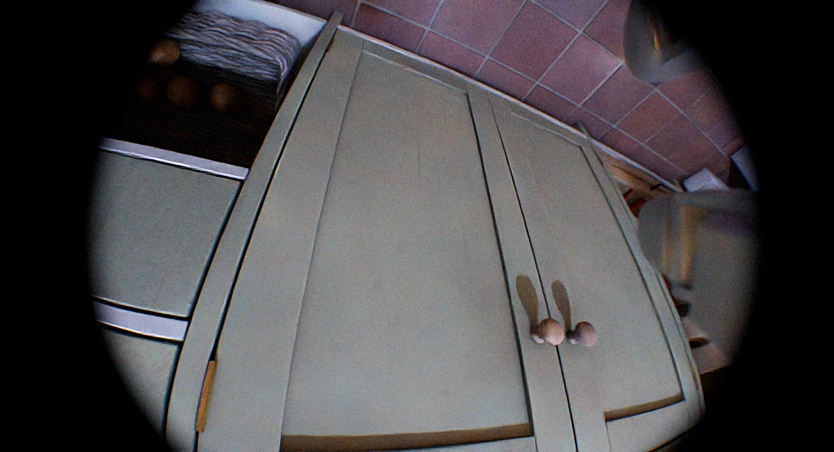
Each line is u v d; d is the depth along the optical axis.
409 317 0.282
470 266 0.350
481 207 0.420
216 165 0.270
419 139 0.444
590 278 0.443
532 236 0.425
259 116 0.681
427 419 0.238
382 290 0.285
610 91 0.734
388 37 0.619
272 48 0.460
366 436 0.212
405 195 0.368
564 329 0.353
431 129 0.473
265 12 0.486
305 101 0.374
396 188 0.367
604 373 0.351
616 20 0.570
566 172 0.607
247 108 0.657
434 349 0.275
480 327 0.310
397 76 0.522
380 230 0.322
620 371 0.365
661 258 0.067
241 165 0.679
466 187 0.430
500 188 0.456
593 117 0.810
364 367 0.240
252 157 0.705
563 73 0.696
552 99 0.762
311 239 0.275
